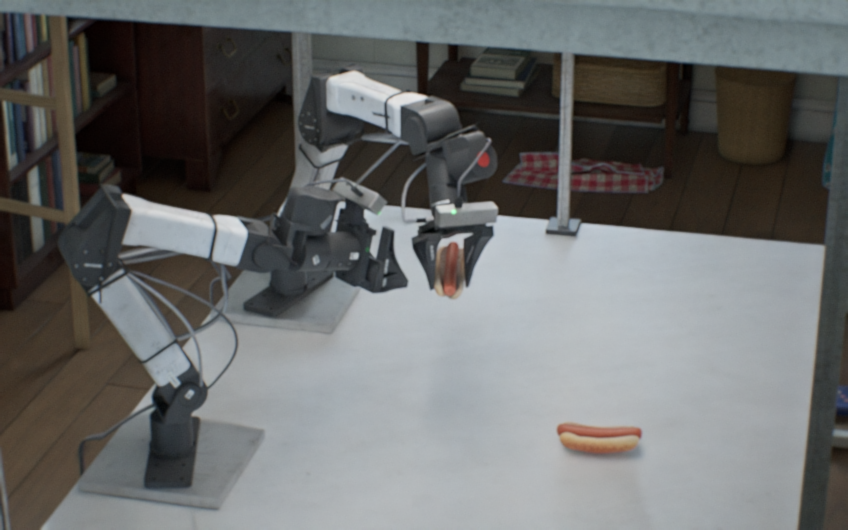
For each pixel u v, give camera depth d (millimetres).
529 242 3606
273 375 3105
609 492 2764
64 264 5345
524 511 2717
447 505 2733
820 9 804
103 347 4867
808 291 3402
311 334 3245
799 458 2851
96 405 4579
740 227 5590
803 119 6237
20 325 4983
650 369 3124
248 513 2711
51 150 5163
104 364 4779
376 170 6012
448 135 2894
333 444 2896
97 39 5647
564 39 853
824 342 2084
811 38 825
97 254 2616
